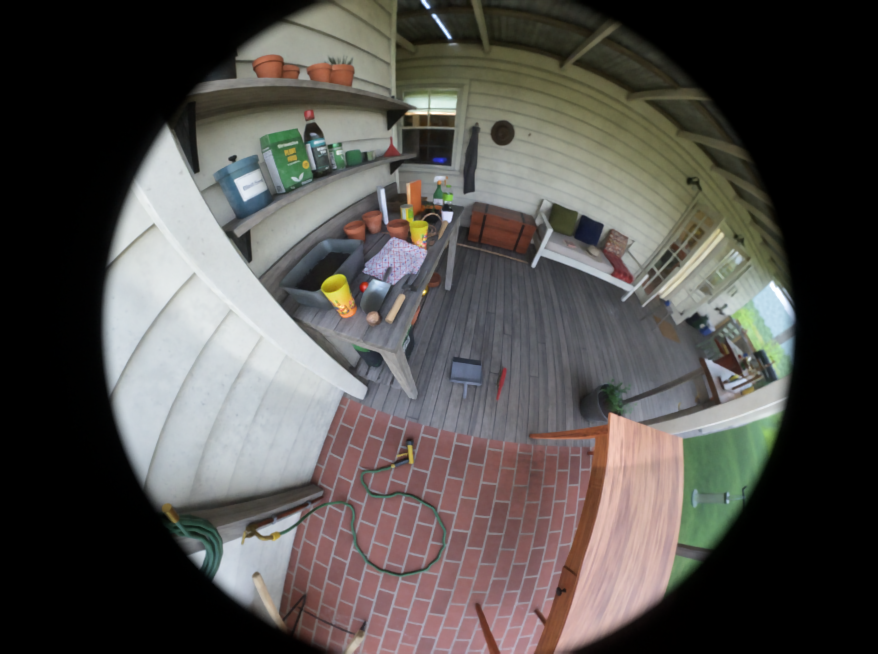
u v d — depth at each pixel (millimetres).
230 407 349
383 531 672
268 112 188
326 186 590
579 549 264
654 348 1683
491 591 434
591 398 1111
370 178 852
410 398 1218
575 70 589
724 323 1733
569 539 619
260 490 400
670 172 925
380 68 396
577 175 1644
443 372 1356
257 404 467
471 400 1246
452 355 1445
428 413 1169
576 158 1465
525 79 883
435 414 1169
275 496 443
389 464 941
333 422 1041
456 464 982
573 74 637
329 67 166
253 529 214
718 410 302
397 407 1170
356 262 602
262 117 183
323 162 403
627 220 1783
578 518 708
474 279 2008
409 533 686
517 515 775
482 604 369
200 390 241
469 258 2249
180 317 182
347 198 745
